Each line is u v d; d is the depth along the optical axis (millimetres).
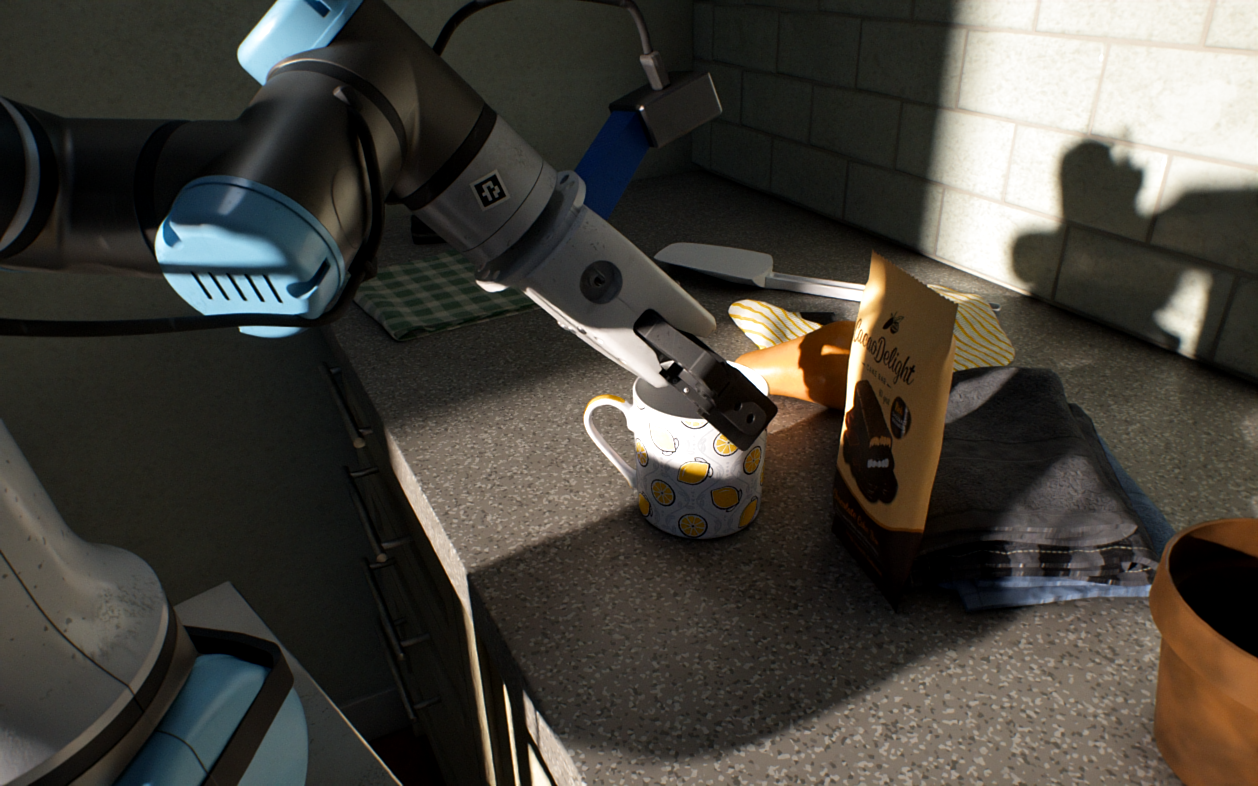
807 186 1109
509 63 1160
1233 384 683
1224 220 668
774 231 1055
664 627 462
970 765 381
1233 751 339
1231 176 657
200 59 999
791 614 468
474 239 413
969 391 571
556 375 728
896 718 405
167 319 279
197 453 1189
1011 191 835
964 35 842
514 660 445
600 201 444
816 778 378
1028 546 467
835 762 385
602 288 432
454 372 738
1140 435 620
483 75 1152
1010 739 393
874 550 469
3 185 300
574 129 1241
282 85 337
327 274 317
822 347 633
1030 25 776
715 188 1237
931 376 402
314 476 1282
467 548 526
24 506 214
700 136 1305
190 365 1136
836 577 494
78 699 223
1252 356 674
